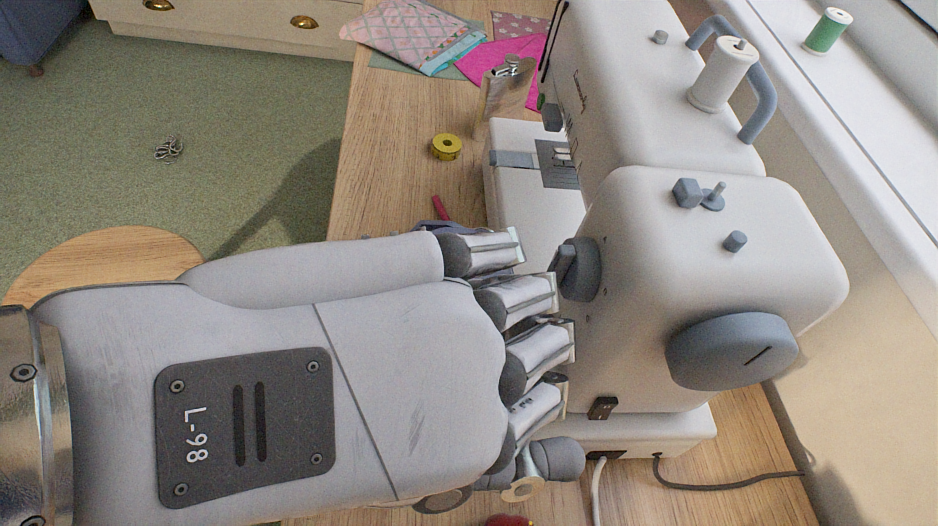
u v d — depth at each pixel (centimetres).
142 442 11.5
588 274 31.3
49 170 147.8
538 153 62.1
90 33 188.6
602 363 33.8
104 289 12.5
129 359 11.6
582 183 39.4
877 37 60.7
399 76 80.6
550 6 104.5
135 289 12.7
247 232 146.6
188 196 150.8
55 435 10.3
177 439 11.7
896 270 41.3
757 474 50.4
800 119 52.0
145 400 11.5
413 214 63.4
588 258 31.4
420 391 14.4
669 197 30.3
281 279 13.8
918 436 42.2
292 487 13.2
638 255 28.0
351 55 204.0
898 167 47.5
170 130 165.7
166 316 12.4
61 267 82.8
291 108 182.6
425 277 15.4
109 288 12.5
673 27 44.5
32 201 140.5
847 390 48.9
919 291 39.4
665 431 42.8
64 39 184.0
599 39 41.3
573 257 31.6
